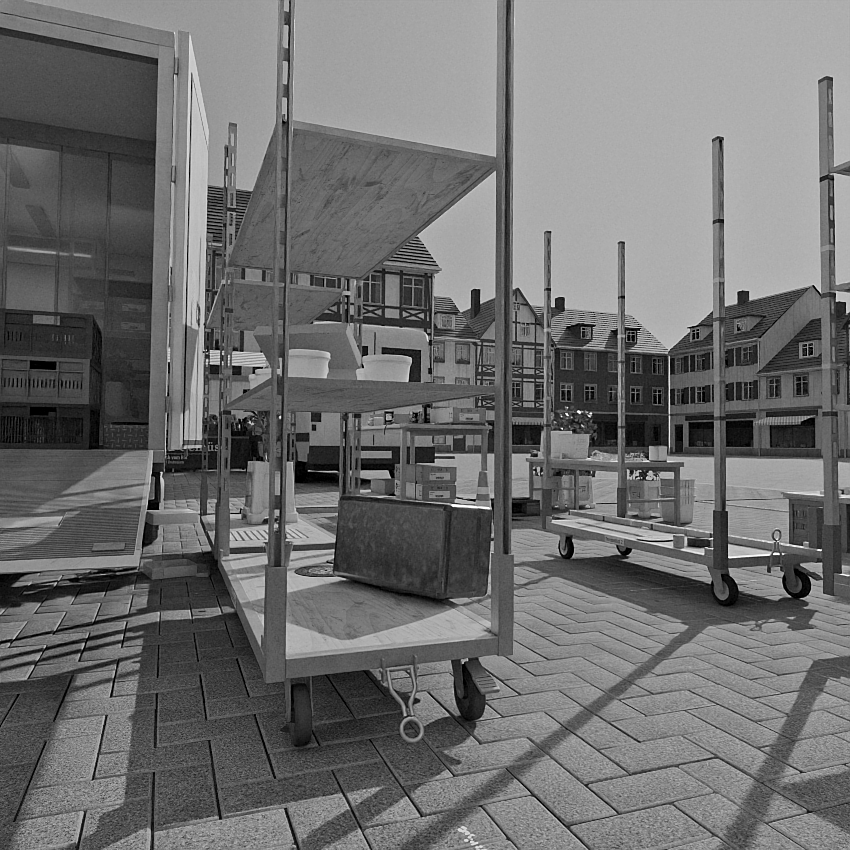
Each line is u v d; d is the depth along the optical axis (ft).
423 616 5.633
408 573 6.205
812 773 4.366
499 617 5.065
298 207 6.425
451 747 4.693
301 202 6.291
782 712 5.389
